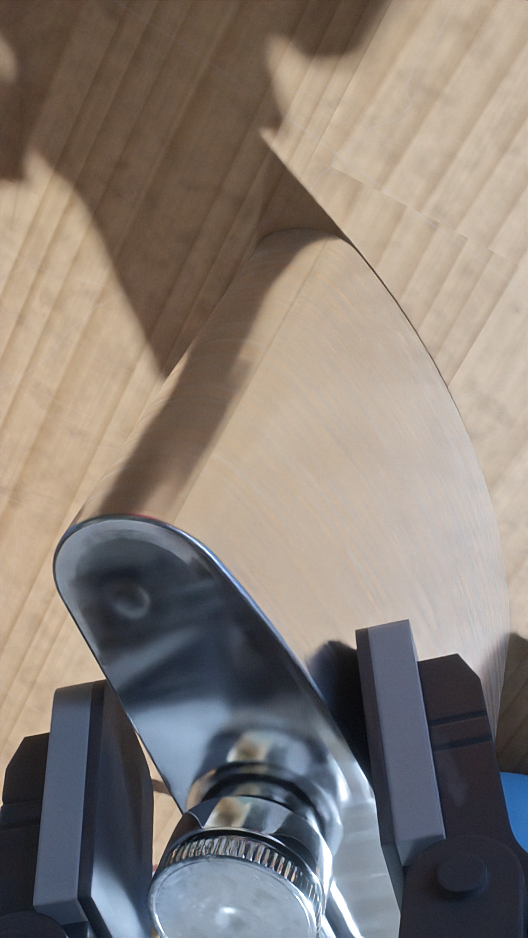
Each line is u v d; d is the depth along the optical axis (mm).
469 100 245
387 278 262
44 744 185
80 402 285
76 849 165
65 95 258
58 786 173
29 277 276
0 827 176
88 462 291
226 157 258
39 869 163
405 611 209
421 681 179
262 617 172
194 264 268
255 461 189
